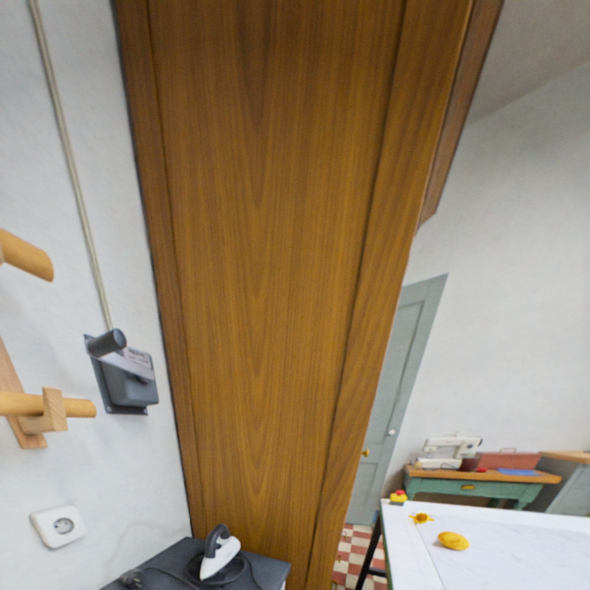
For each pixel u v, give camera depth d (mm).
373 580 1722
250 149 364
